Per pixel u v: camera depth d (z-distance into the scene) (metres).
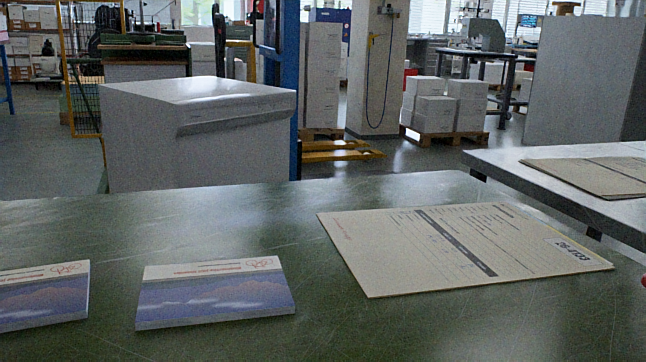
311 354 0.403
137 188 2.034
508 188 3.652
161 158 1.836
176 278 0.495
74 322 0.430
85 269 0.504
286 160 2.224
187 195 0.751
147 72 3.014
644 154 1.134
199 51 4.967
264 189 0.791
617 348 0.423
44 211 0.667
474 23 5.462
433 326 0.448
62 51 3.211
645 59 3.808
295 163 2.878
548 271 0.554
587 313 0.476
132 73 2.990
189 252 0.570
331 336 0.428
